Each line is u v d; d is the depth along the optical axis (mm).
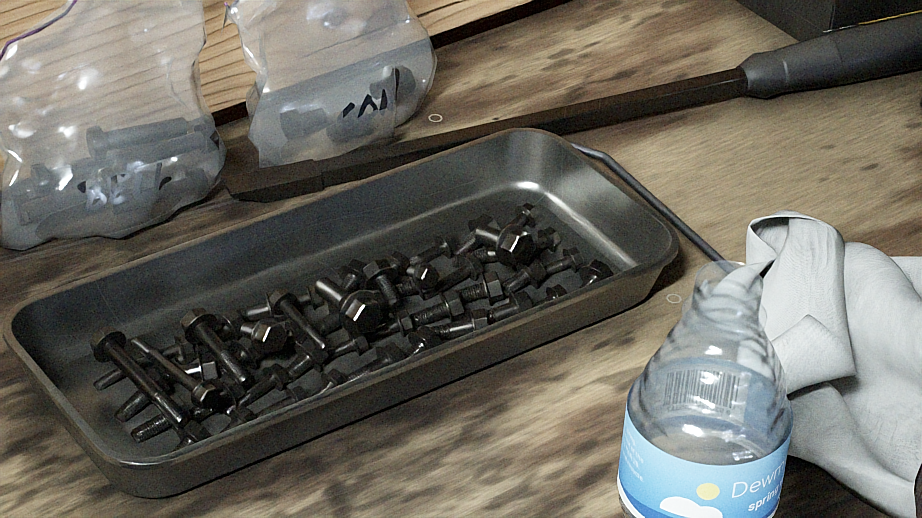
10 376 1129
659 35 1410
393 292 1157
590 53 1390
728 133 1329
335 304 1148
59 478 1073
